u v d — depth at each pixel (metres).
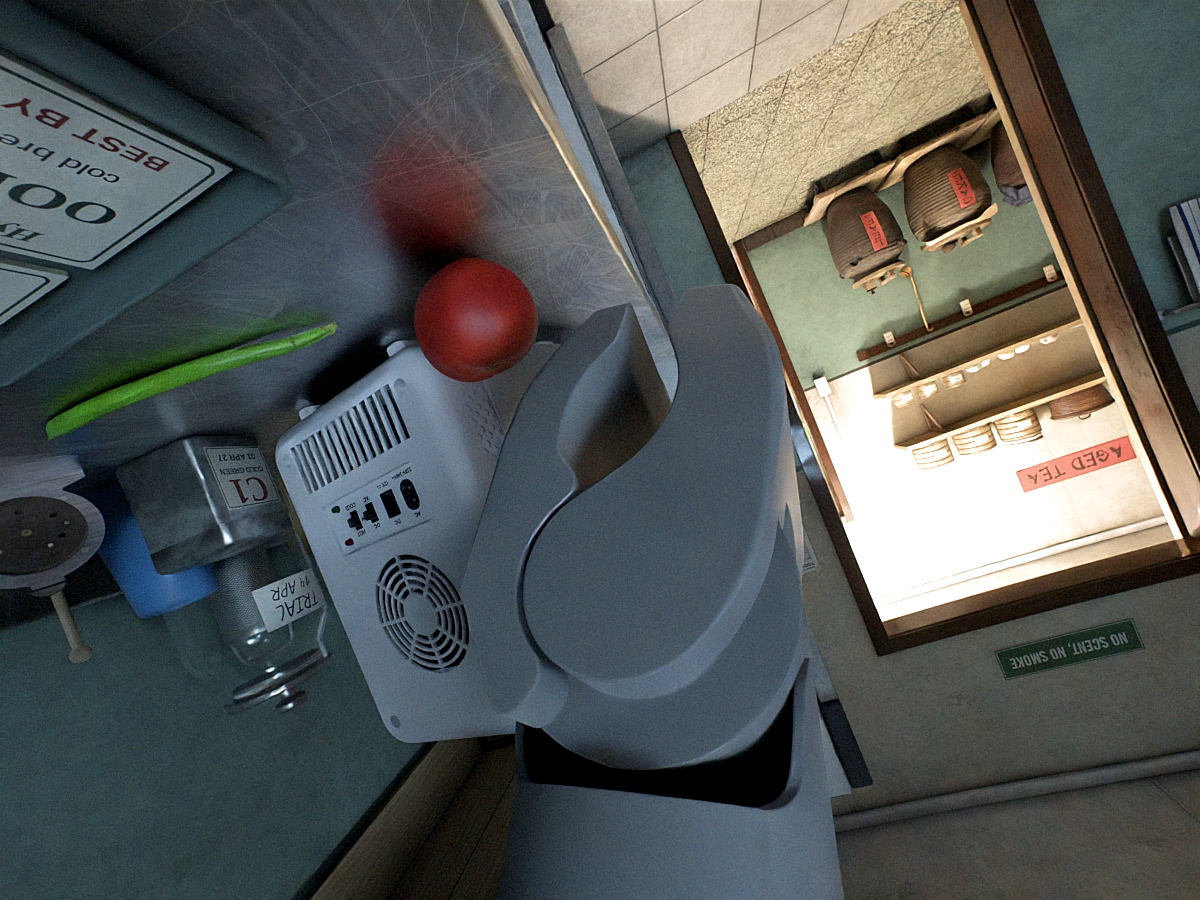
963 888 1.600
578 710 0.097
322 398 0.369
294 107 0.133
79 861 0.428
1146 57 1.556
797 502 0.142
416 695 0.347
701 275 1.878
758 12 1.431
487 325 0.229
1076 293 1.767
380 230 0.200
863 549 3.465
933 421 3.302
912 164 2.914
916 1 1.685
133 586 0.367
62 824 0.427
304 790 0.613
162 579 0.371
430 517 0.312
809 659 0.103
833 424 3.432
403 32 0.125
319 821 0.616
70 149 0.116
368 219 0.190
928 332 3.244
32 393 0.214
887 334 3.270
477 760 0.898
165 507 0.330
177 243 0.153
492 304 0.229
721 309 0.140
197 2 0.103
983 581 3.229
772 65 1.693
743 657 0.092
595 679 0.086
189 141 0.126
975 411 3.247
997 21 1.667
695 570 0.091
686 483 0.103
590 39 1.283
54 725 0.443
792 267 3.391
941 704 1.844
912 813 1.872
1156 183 1.578
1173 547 1.717
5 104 0.102
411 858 0.697
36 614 0.445
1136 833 1.571
